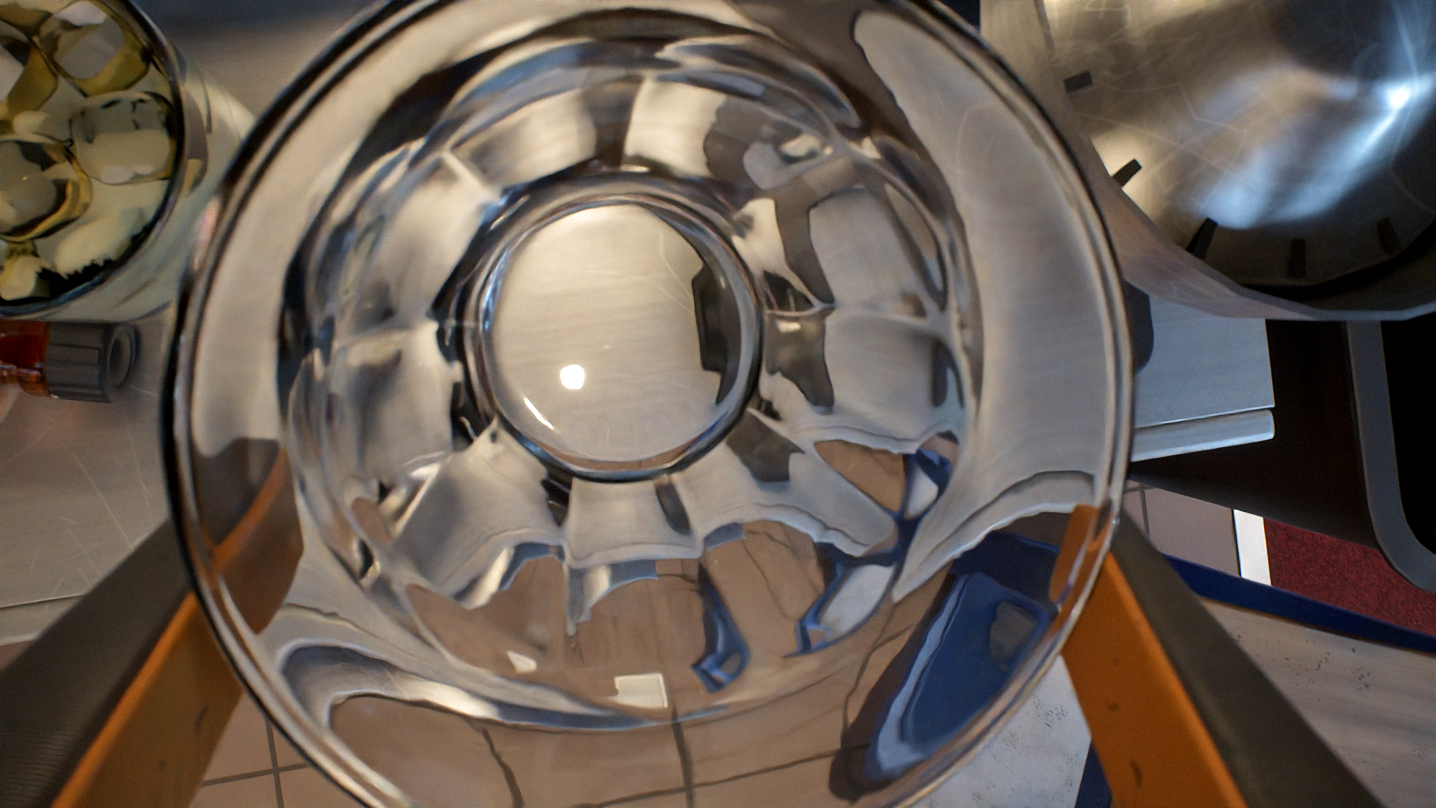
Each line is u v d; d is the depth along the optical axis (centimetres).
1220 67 15.5
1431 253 17.9
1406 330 68.8
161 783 7.4
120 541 34.0
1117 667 8.8
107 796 6.6
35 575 33.7
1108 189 15.0
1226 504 53.7
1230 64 15.4
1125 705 8.6
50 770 6.4
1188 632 8.4
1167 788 7.9
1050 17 16.5
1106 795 51.8
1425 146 17.0
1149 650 8.3
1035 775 92.4
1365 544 43.9
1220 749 7.4
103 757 6.6
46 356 30.5
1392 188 17.0
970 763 91.5
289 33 34.4
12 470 33.5
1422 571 40.4
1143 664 8.4
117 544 34.0
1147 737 8.2
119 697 7.0
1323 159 16.1
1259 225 16.8
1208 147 16.3
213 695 8.2
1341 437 42.6
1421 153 17.0
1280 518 49.2
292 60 34.5
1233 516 121.5
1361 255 17.3
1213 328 39.0
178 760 7.6
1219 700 7.7
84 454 33.8
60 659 7.1
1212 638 8.3
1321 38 14.7
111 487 33.9
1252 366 39.3
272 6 34.3
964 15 35.1
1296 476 45.9
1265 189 16.6
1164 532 120.5
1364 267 17.6
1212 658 8.1
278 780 107.8
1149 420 38.7
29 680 6.9
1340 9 14.6
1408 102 15.3
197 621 7.8
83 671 7.0
